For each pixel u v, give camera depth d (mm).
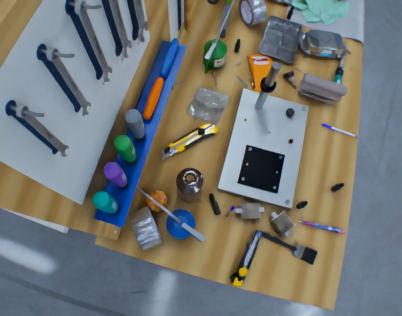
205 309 1521
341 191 876
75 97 383
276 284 788
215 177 891
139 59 588
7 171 283
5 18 225
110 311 1512
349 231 1655
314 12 1105
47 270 1578
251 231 838
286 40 1062
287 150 898
